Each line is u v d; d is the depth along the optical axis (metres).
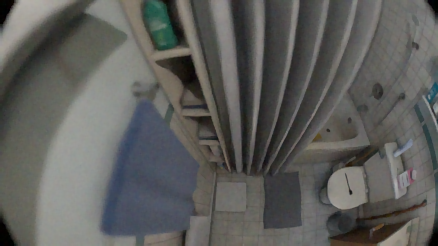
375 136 0.942
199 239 0.659
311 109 0.530
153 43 0.431
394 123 0.671
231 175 1.505
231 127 0.692
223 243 1.114
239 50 0.493
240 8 0.367
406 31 0.290
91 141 0.239
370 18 0.181
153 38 0.390
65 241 0.099
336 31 0.271
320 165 1.393
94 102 0.247
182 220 0.508
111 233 0.173
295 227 1.092
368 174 0.834
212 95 0.641
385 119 0.796
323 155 1.252
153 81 0.484
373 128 0.979
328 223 0.994
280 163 1.064
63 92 0.163
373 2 0.137
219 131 0.815
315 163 1.418
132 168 0.279
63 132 0.167
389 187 0.528
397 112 0.628
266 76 0.545
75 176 0.184
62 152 0.161
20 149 0.065
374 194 0.687
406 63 0.406
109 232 0.170
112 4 0.227
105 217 0.182
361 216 0.888
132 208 0.258
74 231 0.135
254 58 0.371
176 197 0.464
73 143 0.190
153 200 0.334
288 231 1.085
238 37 0.449
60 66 0.144
